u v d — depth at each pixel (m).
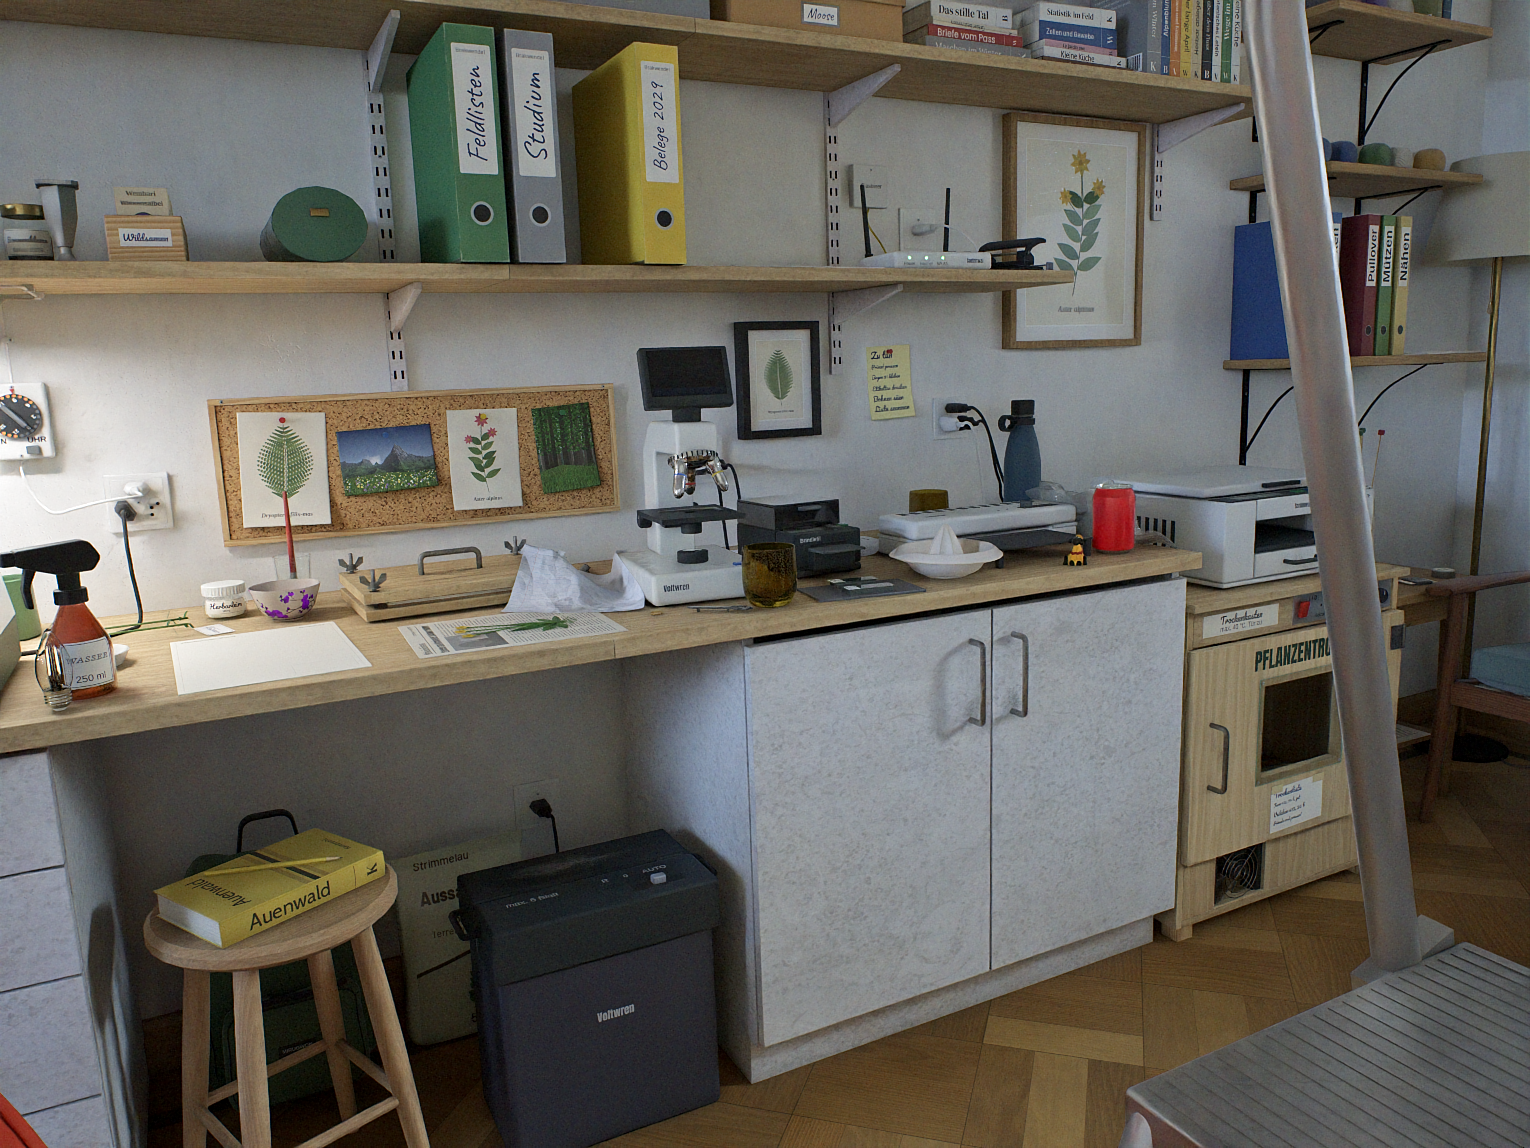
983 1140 1.593
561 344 1.962
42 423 1.603
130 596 1.711
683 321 2.060
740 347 2.091
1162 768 1.989
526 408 1.938
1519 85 2.955
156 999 1.811
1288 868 2.229
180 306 1.685
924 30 1.968
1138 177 2.477
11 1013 1.209
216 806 1.811
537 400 1.945
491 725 2.004
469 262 1.689
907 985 1.790
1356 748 0.544
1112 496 1.908
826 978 1.713
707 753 1.740
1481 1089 0.477
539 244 1.622
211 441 1.724
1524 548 3.080
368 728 1.905
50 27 1.560
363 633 1.521
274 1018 1.653
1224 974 1.997
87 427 1.652
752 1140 1.610
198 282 1.503
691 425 1.630
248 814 1.836
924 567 1.749
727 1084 1.739
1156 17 2.149
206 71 1.656
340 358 1.800
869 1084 1.727
